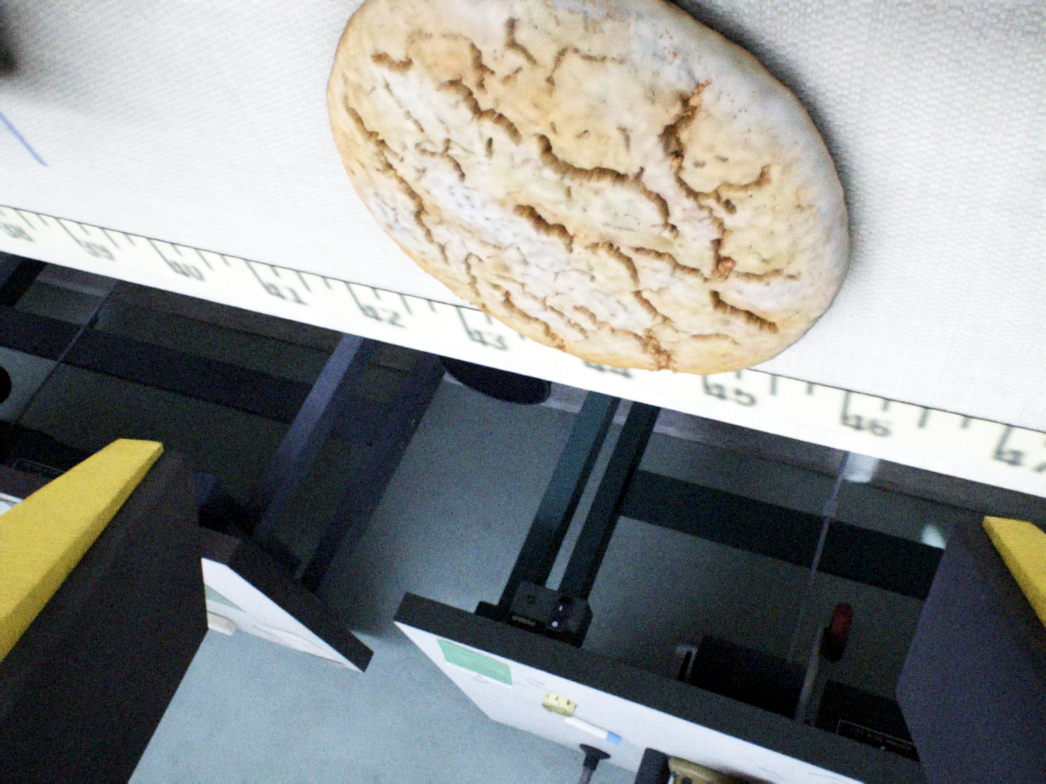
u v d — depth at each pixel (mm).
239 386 1966
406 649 1870
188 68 162
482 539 1960
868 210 135
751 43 117
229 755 1824
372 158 145
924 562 1563
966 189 125
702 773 1313
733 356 159
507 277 160
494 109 126
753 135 118
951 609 69
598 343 167
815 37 114
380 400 2172
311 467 2113
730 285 140
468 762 1746
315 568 1715
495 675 1295
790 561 1609
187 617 73
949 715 68
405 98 131
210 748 1836
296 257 206
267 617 1590
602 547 1672
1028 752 58
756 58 117
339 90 139
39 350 2100
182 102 171
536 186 133
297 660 1895
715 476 1947
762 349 155
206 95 167
